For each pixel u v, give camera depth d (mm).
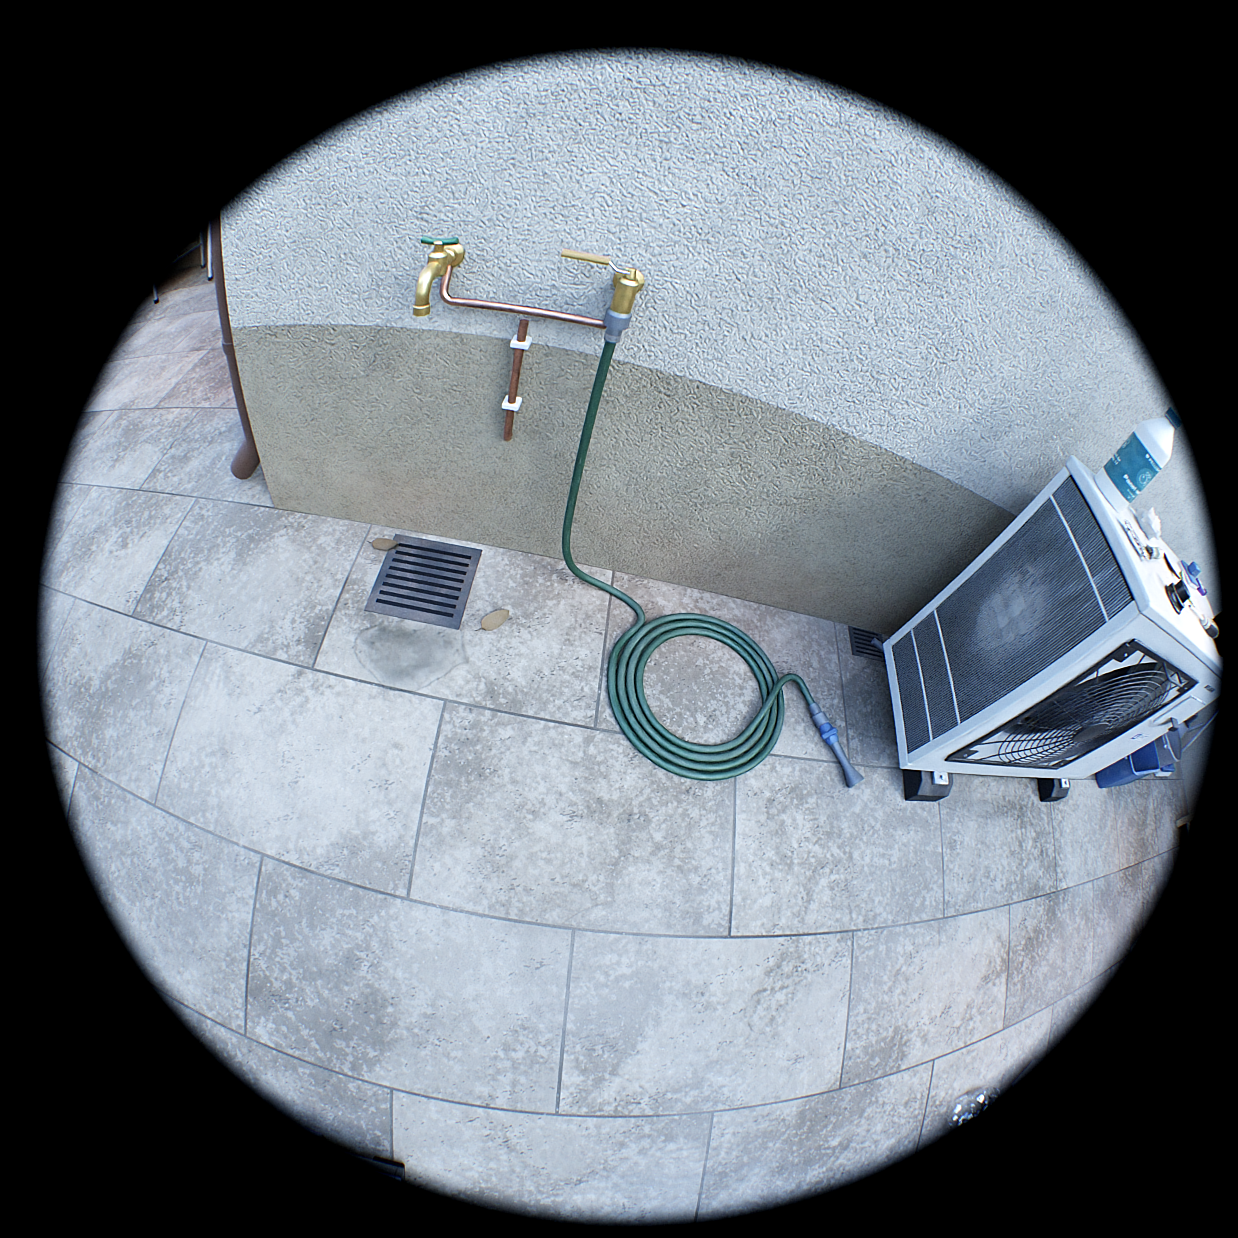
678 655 1199
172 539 992
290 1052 564
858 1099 730
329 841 811
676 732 1103
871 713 1255
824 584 1249
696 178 508
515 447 972
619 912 889
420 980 731
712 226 575
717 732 1126
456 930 799
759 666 1225
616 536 1174
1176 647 575
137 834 655
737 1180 595
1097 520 621
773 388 813
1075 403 666
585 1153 602
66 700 693
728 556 1199
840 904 982
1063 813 1264
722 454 953
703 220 568
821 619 1366
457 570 1164
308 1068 558
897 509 1008
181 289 1637
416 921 787
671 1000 816
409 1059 639
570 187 531
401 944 757
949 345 664
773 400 835
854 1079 760
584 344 773
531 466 1012
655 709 1118
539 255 632
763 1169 615
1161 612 505
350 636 1022
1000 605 868
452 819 902
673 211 560
